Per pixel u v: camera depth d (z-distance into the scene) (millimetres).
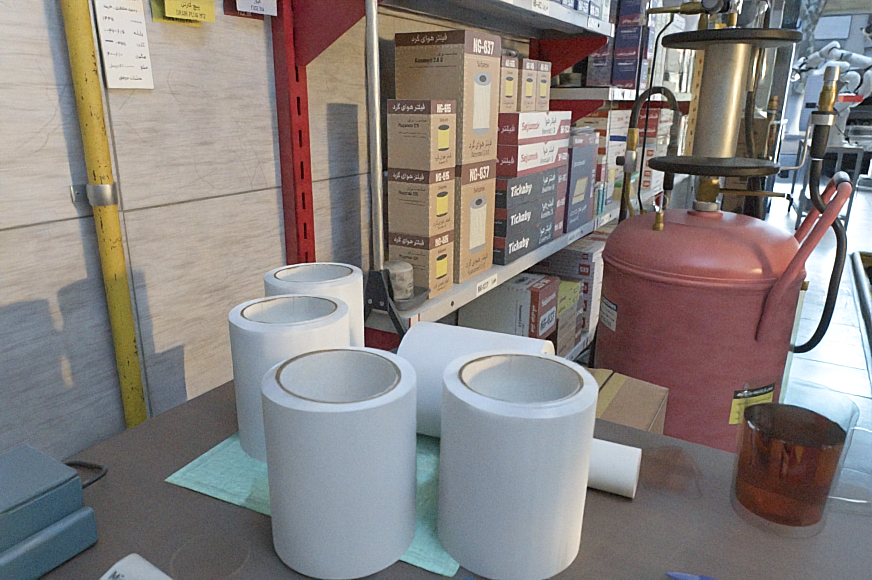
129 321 759
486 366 442
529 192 1324
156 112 790
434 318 1035
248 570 406
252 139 933
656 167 1271
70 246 723
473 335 533
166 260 838
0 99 637
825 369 2432
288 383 422
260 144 948
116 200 718
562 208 1527
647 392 976
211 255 902
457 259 1132
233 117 896
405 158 1006
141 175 786
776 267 1167
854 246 4509
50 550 397
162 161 808
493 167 1188
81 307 746
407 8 1172
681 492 490
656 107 2569
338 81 1079
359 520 386
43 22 661
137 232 795
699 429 1257
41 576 400
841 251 1252
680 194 4361
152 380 849
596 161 1713
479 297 1561
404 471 402
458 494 398
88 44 664
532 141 1298
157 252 824
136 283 805
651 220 1312
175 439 561
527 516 382
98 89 682
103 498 478
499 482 377
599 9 1531
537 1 1190
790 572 408
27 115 662
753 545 433
